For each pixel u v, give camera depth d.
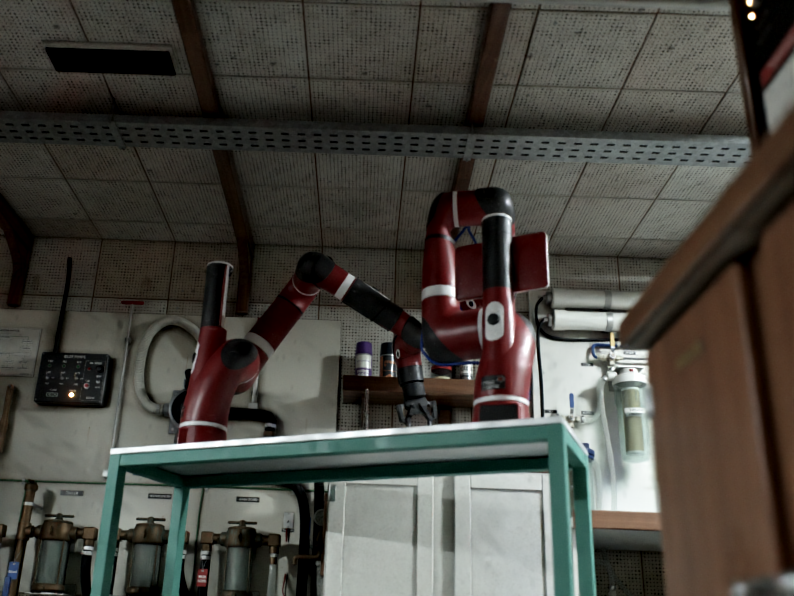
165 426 3.157
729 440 0.969
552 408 3.184
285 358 3.255
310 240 3.392
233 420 3.167
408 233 3.307
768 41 1.343
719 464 0.994
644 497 3.068
